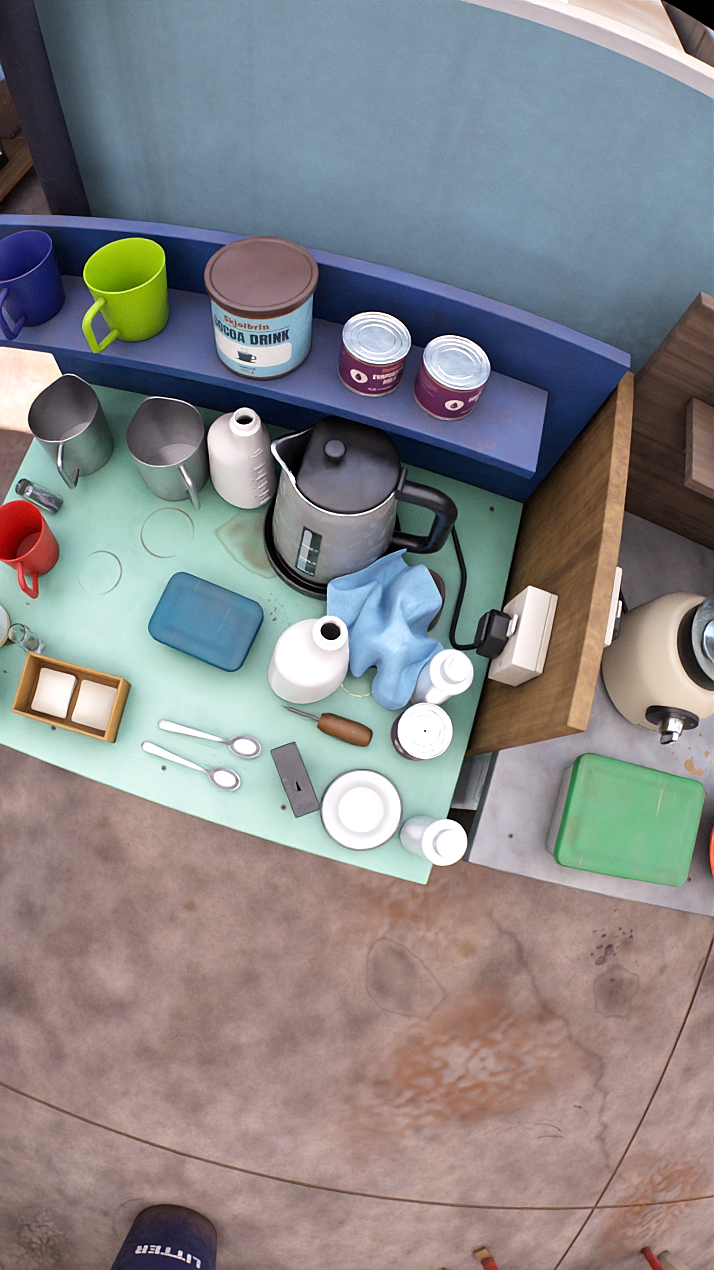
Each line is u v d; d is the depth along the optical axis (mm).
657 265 531
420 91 429
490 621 705
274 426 931
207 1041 1496
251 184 609
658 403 626
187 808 830
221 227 692
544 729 602
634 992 1533
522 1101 1471
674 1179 1393
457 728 857
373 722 856
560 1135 1445
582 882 774
